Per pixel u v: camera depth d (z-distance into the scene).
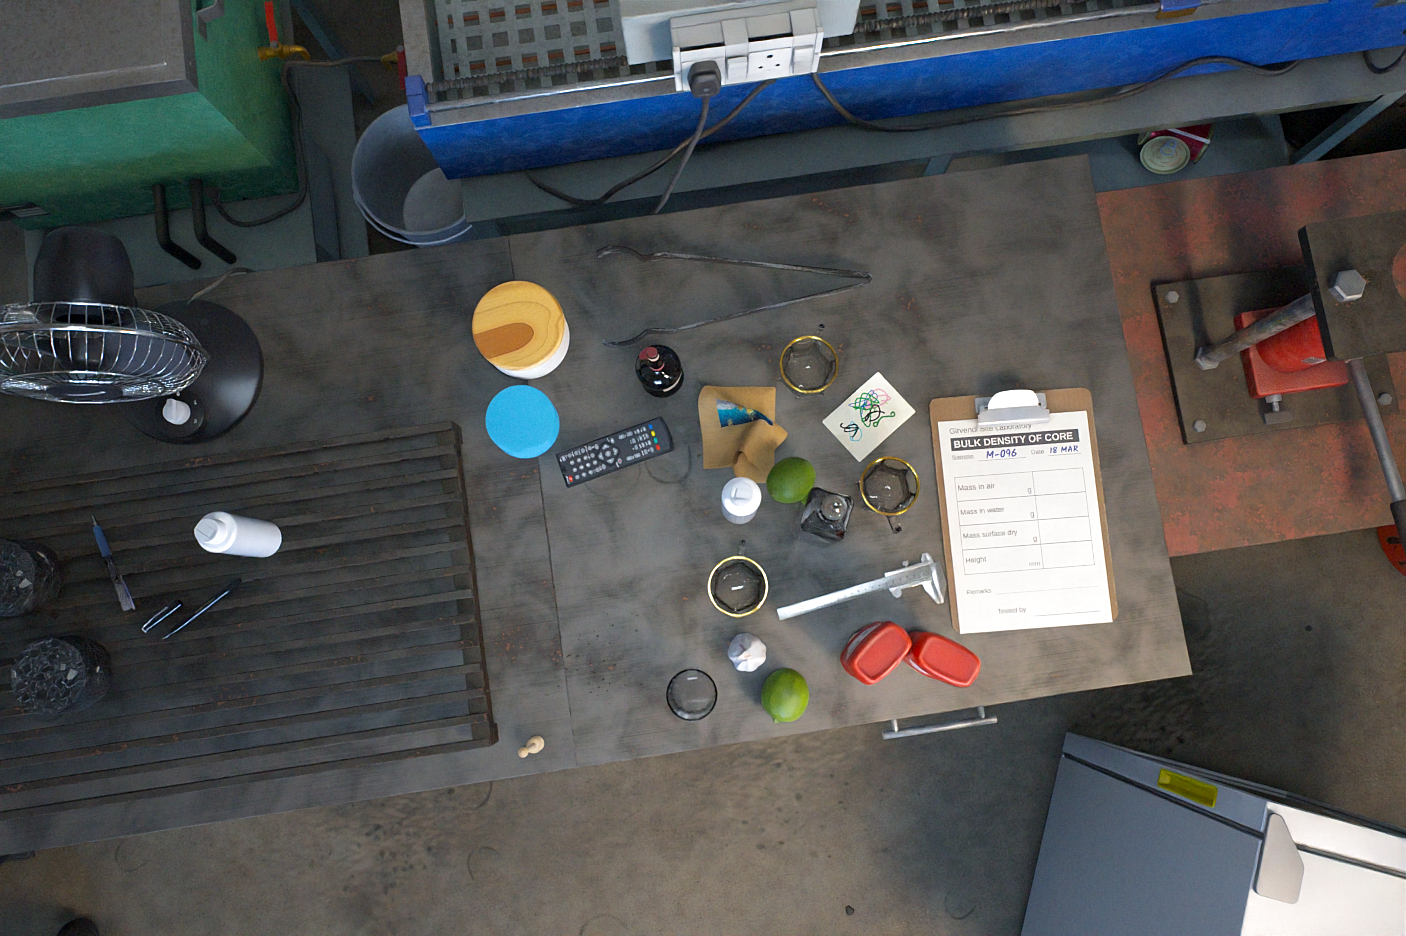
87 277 1.276
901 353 1.578
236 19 1.711
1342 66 1.842
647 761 2.287
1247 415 1.731
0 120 1.521
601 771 2.285
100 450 1.563
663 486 1.554
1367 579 2.331
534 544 1.545
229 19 1.681
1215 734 2.291
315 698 1.519
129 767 1.449
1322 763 2.283
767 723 1.513
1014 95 1.797
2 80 1.480
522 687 1.520
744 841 2.267
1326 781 2.279
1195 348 1.745
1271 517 1.727
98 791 1.504
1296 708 2.298
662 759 2.288
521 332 1.487
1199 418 1.731
